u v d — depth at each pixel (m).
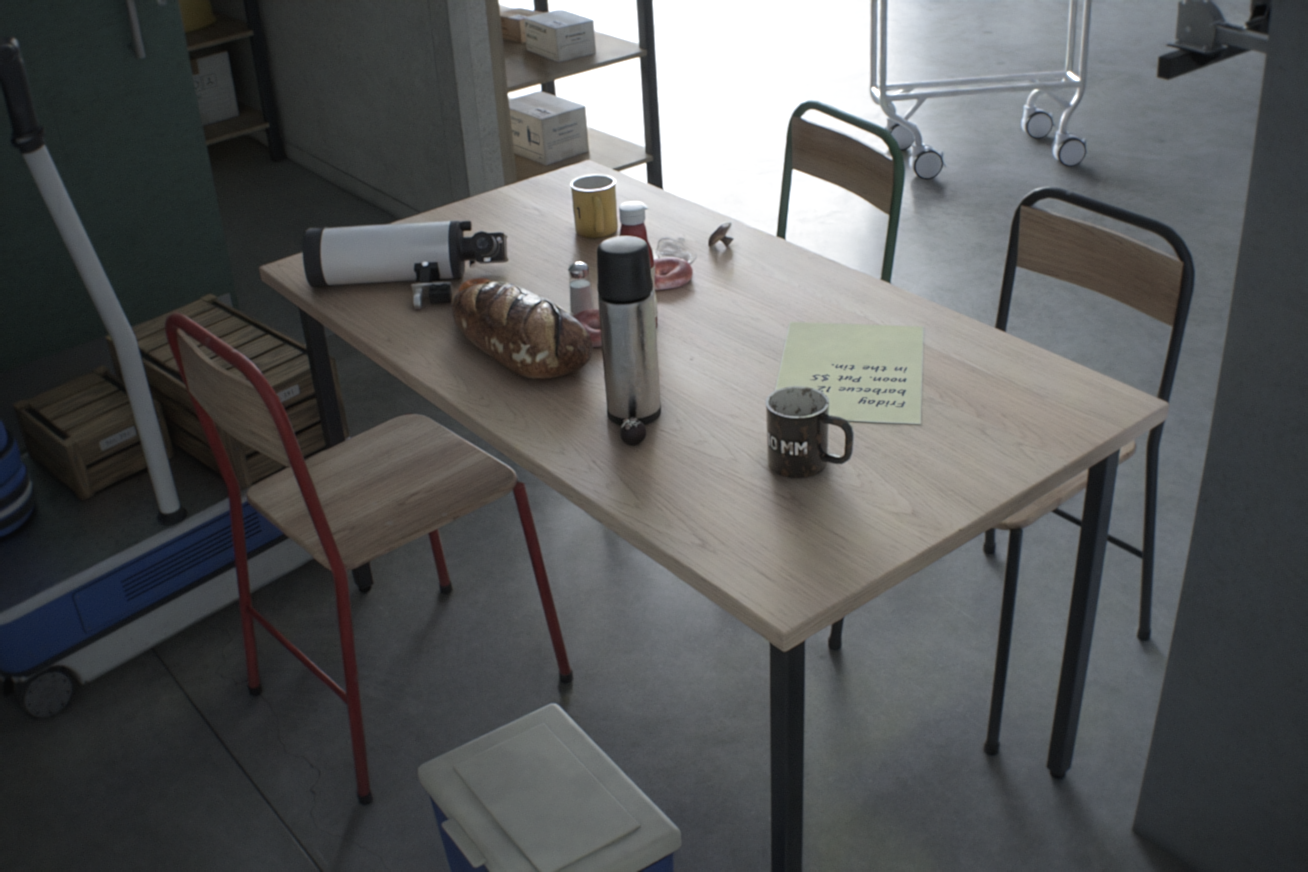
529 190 2.777
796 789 1.784
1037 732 2.417
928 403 1.978
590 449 1.920
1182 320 2.258
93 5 3.106
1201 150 4.859
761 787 2.348
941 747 2.403
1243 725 1.938
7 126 3.086
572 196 2.532
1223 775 2.001
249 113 5.268
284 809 2.350
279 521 2.313
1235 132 5.013
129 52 3.205
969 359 2.084
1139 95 5.416
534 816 1.946
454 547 3.004
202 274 3.547
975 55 5.959
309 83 4.858
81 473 2.713
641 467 1.874
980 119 5.224
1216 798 2.028
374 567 2.954
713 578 1.655
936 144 5.004
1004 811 2.262
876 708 2.500
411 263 2.374
